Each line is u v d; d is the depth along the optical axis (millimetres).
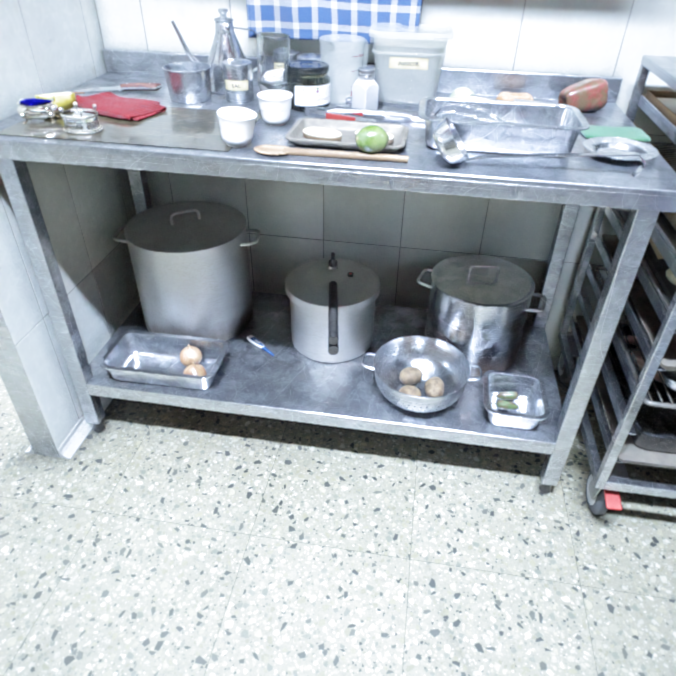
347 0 1385
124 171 1793
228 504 1501
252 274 1982
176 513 1475
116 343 1615
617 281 1144
